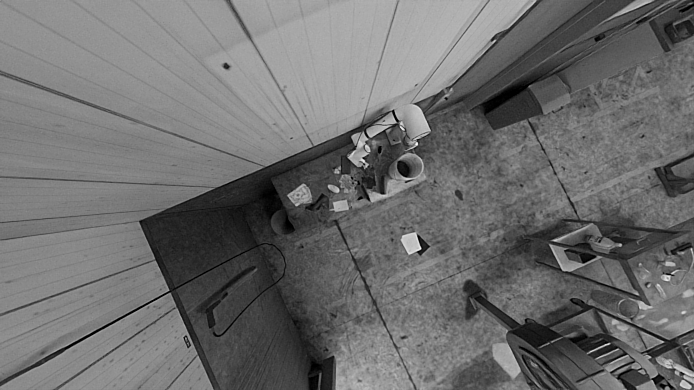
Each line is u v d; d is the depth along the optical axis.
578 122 2.444
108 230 1.036
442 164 2.428
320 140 1.160
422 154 2.433
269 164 1.198
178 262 1.324
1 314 0.654
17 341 0.657
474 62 0.936
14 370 0.630
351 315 2.368
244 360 1.464
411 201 2.413
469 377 2.343
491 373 2.344
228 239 1.923
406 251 2.393
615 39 1.662
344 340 2.359
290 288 2.380
